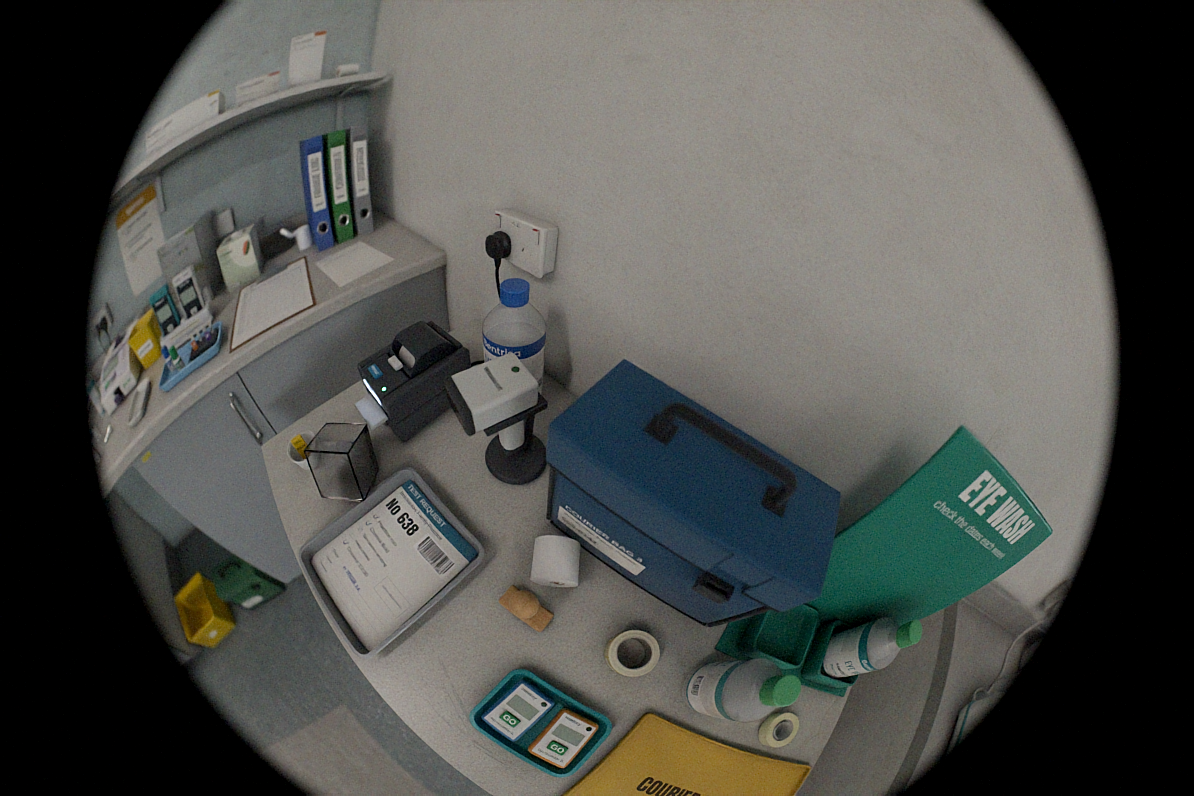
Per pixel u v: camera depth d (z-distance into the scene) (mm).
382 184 779
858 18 101
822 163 211
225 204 405
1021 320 112
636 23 227
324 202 553
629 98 288
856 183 199
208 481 286
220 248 356
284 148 504
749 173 260
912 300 205
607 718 205
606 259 416
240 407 361
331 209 611
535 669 253
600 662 272
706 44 208
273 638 398
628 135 314
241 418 347
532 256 449
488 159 460
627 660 277
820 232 244
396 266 595
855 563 230
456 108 447
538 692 221
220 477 320
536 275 462
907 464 256
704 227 318
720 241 314
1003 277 119
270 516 472
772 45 173
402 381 409
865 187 195
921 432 234
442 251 668
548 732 182
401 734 377
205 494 274
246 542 392
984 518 115
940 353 198
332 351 542
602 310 461
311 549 259
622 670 249
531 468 448
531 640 281
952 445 135
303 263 556
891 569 201
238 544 364
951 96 85
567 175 389
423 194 636
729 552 206
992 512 108
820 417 320
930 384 215
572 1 240
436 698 192
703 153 277
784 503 233
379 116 640
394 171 693
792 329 305
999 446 154
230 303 402
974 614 146
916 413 234
